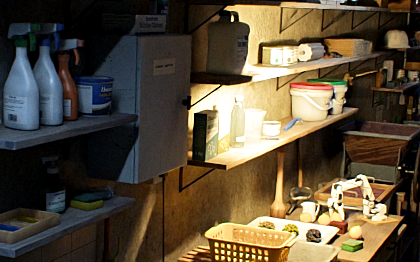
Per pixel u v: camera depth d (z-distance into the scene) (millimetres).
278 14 3974
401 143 4857
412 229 5413
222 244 3156
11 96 1929
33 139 1845
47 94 2000
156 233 2955
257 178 3934
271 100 4010
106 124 2140
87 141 2447
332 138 5217
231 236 3174
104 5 2459
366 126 5399
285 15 4076
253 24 3666
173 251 3109
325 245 3410
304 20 4386
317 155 4919
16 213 2067
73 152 2382
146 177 2440
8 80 1940
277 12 3957
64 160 2342
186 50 2611
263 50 3645
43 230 1972
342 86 4400
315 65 3832
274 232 3108
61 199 2126
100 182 2544
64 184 2144
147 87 2386
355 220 4061
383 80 6212
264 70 3262
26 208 2073
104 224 2595
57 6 2233
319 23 4663
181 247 3175
